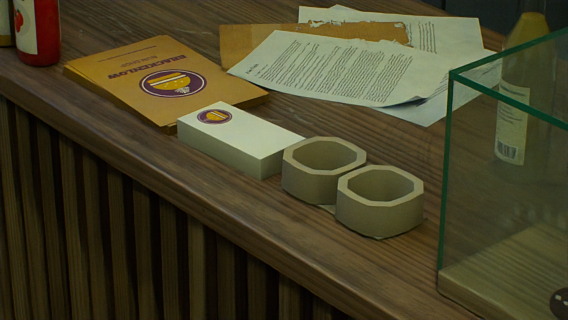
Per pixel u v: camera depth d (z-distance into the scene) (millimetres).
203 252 2026
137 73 2203
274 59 2270
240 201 1893
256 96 2134
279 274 1899
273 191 1917
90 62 2239
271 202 1891
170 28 2398
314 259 1769
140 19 2432
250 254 1936
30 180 2374
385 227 1803
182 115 2078
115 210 2183
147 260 2153
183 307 2129
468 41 2354
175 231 2068
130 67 2223
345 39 2341
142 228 2137
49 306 2486
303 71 2237
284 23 2418
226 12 2460
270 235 1818
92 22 2420
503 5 4060
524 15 1860
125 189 2152
